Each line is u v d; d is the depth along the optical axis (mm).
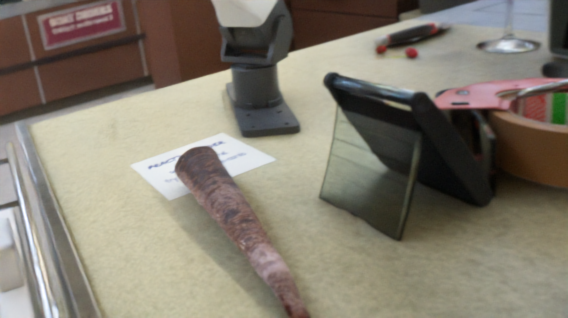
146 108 750
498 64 627
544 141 366
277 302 325
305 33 2051
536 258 315
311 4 1967
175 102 749
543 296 287
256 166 505
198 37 2062
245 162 519
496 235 342
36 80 3346
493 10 859
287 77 750
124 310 348
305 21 2031
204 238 409
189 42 2058
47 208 492
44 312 283
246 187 471
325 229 387
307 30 2033
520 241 332
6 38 3232
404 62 705
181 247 404
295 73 760
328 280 335
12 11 3195
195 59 2083
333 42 878
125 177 545
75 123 753
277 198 442
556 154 362
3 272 411
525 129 375
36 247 345
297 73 758
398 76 659
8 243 408
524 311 280
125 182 534
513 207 365
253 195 455
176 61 2079
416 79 636
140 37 3429
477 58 661
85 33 3341
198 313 331
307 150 516
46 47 3304
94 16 3327
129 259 403
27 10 3215
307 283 336
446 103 429
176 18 2019
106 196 513
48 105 3460
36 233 364
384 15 1628
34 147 665
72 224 474
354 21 1765
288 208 424
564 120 415
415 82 628
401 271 328
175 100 757
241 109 638
